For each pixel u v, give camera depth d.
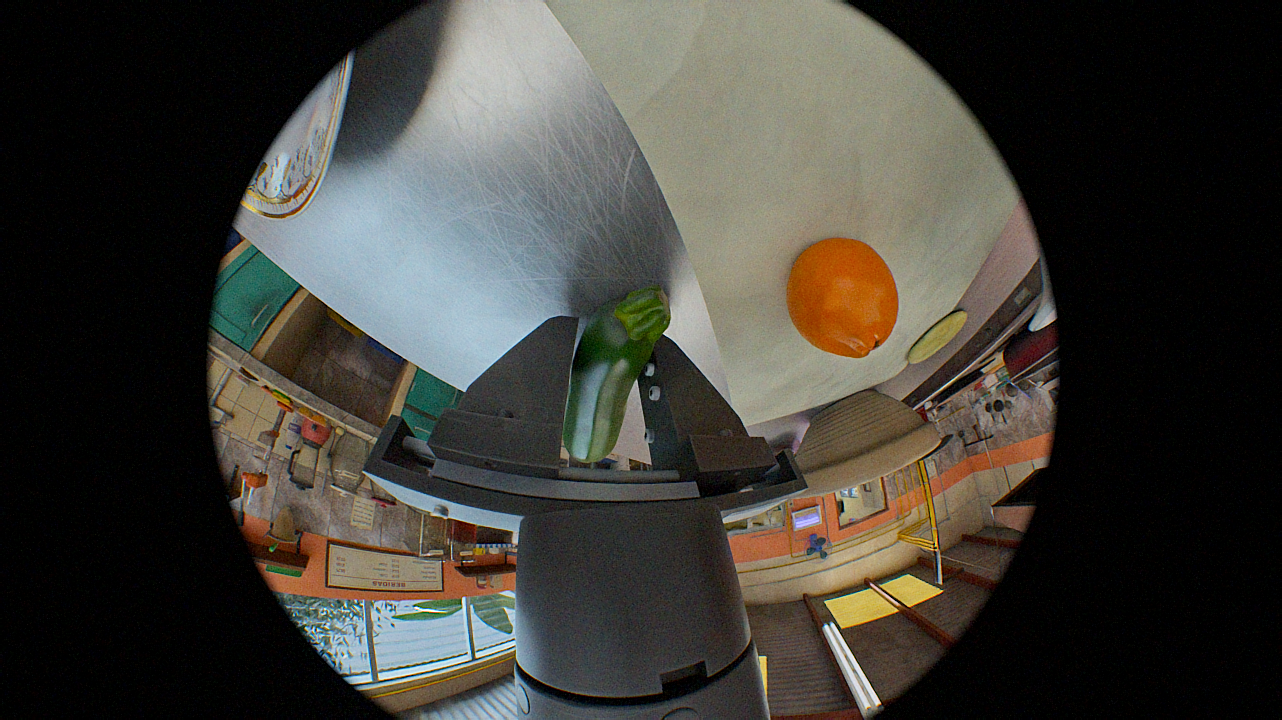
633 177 0.062
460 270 0.085
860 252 0.053
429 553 0.662
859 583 1.336
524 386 0.072
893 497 1.696
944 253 0.052
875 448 0.166
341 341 0.733
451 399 1.063
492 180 0.055
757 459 0.067
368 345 0.933
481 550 1.163
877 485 2.018
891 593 0.795
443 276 0.086
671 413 0.082
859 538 1.712
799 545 2.178
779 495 0.063
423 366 0.150
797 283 0.077
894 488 1.748
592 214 0.074
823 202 0.060
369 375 0.919
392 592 0.489
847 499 3.518
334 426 0.580
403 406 0.800
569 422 0.161
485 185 0.056
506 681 0.560
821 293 0.066
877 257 0.051
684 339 0.140
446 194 0.054
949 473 1.176
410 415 0.811
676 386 0.095
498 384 0.069
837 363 0.173
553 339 0.095
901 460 0.135
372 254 0.061
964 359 0.422
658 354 0.110
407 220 0.056
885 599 0.763
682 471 0.067
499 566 1.270
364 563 0.442
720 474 0.063
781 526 2.448
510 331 0.126
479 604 1.987
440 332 0.119
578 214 0.073
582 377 0.112
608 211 0.073
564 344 0.095
